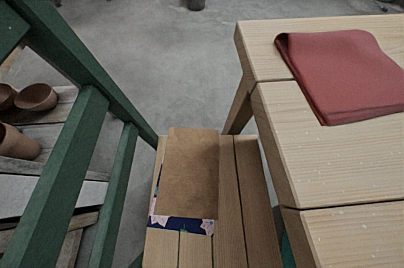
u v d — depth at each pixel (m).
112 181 0.256
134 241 0.716
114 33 1.467
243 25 0.255
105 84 0.216
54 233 0.146
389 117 0.173
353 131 0.164
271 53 0.223
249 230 0.369
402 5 1.748
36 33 0.136
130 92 1.131
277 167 0.161
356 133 0.163
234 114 0.442
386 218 0.127
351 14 1.652
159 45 1.387
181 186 0.412
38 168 0.470
